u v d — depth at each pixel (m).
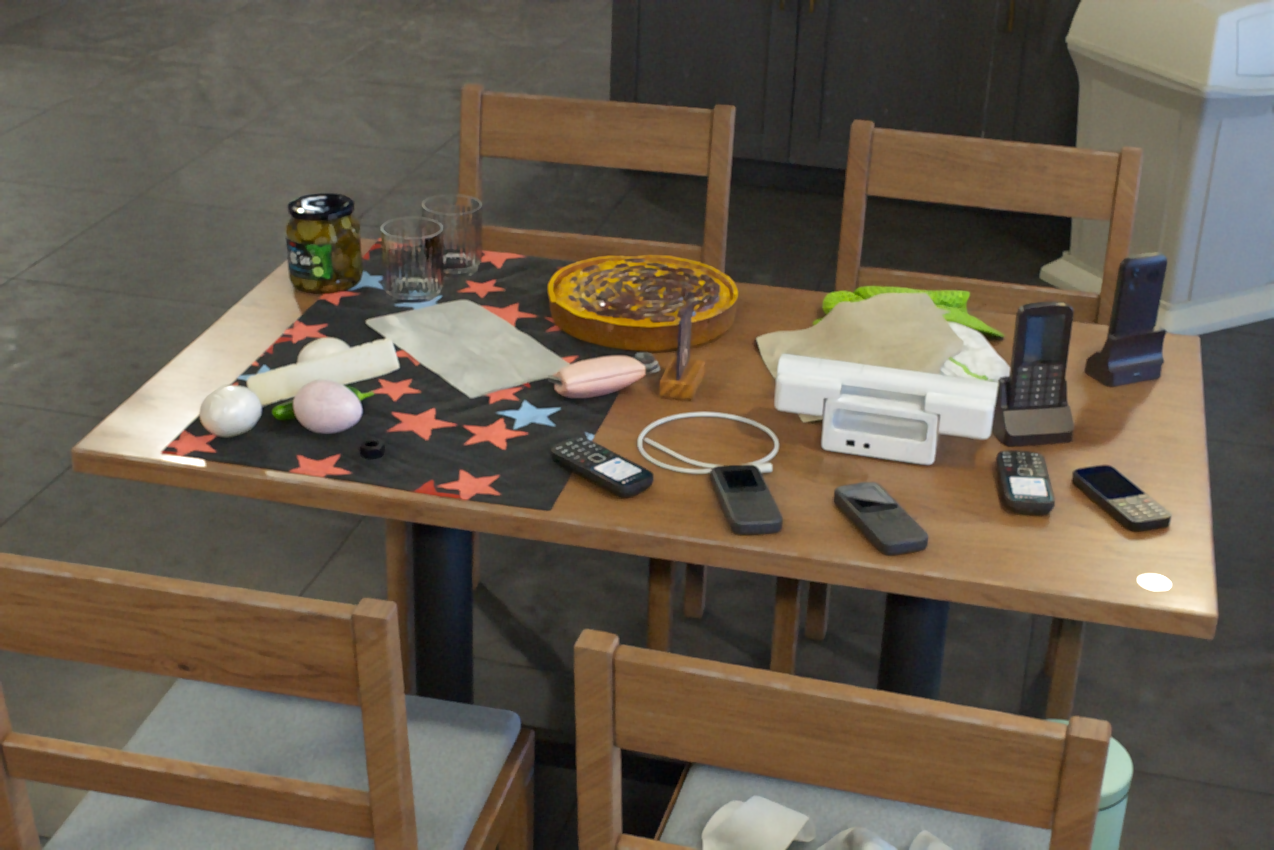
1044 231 4.939
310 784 1.701
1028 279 4.630
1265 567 3.403
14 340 4.121
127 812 1.944
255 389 2.138
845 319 2.359
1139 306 2.262
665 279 2.454
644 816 2.709
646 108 2.885
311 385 2.080
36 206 4.874
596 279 2.442
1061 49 4.776
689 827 1.950
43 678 2.972
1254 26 4.073
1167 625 1.836
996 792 1.491
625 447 2.098
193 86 5.874
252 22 6.585
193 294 4.383
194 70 6.032
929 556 1.902
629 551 1.943
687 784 2.018
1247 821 2.741
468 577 2.421
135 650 1.642
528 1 6.975
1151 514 1.967
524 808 2.155
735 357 2.326
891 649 2.293
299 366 2.148
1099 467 2.061
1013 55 4.804
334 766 2.024
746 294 2.510
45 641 1.661
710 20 4.972
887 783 1.517
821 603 3.109
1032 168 2.776
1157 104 4.209
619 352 2.326
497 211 4.947
